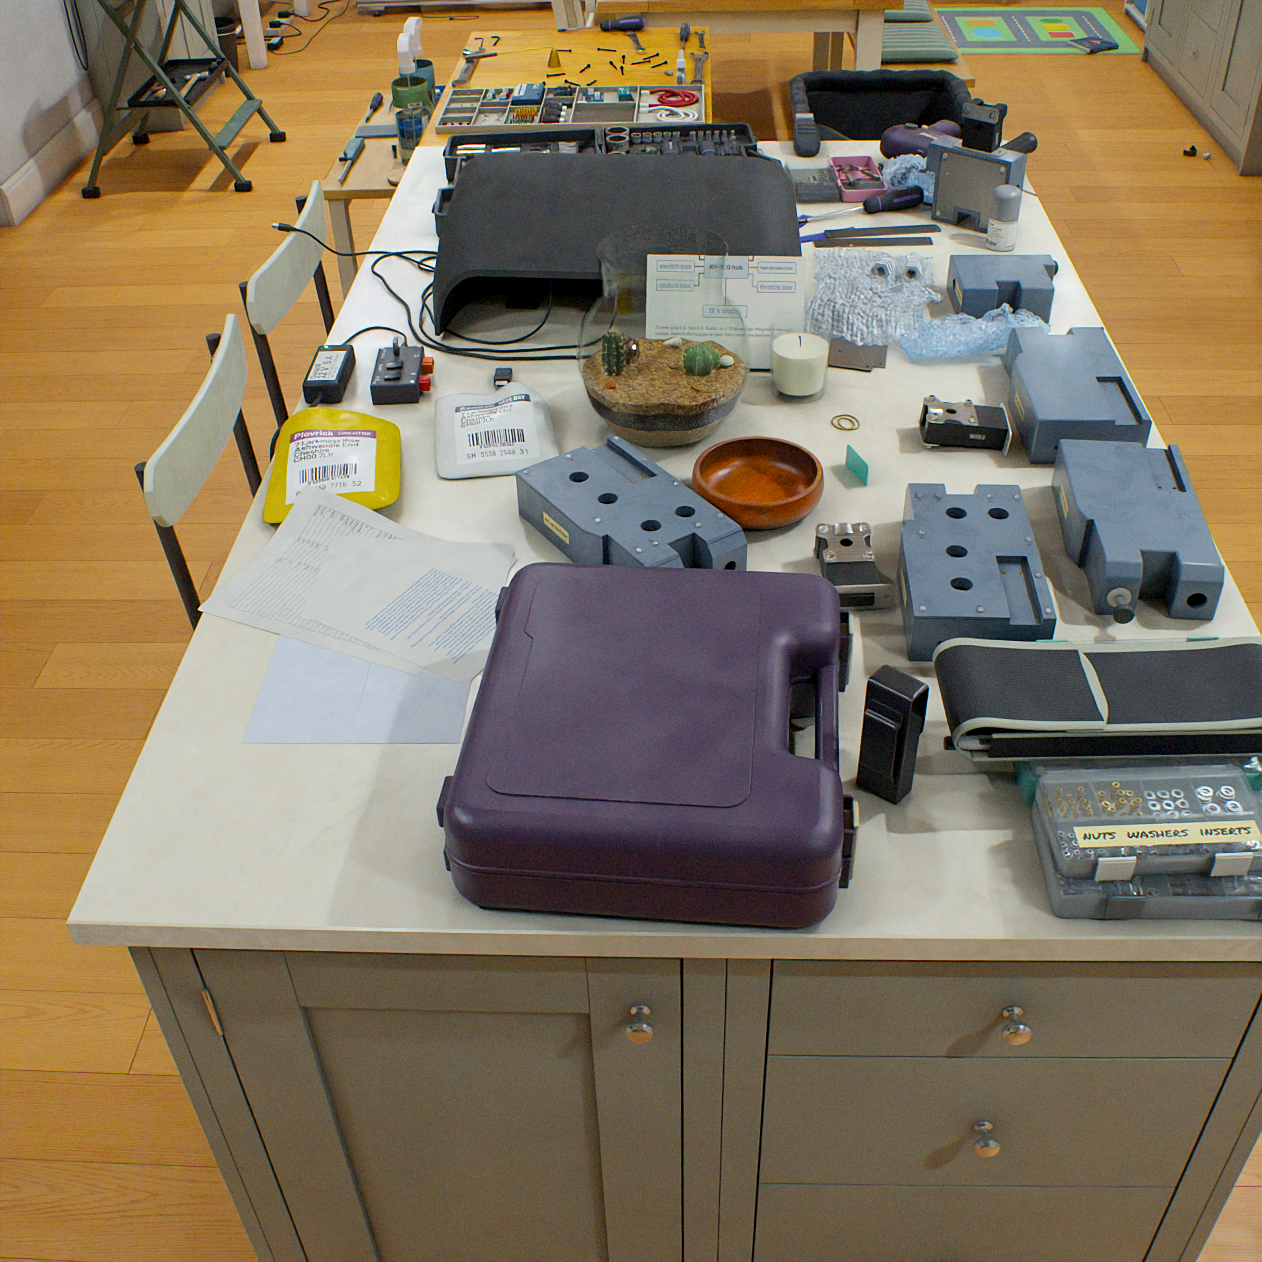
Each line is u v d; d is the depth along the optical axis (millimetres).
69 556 3165
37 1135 2001
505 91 2799
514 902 1129
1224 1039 1237
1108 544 1423
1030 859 1176
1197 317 3952
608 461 1601
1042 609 1350
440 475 1672
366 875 1183
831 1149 1373
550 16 6630
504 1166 1433
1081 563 1496
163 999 1261
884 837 1201
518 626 1273
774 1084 1305
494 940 1139
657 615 1278
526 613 1288
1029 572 1405
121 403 3726
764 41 6201
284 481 1627
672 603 1291
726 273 1839
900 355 1889
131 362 3913
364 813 1241
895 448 1700
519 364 1898
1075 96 5512
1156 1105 1306
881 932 1120
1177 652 1266
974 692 1216
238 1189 1474
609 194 1881
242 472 3428
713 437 1732
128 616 2980
